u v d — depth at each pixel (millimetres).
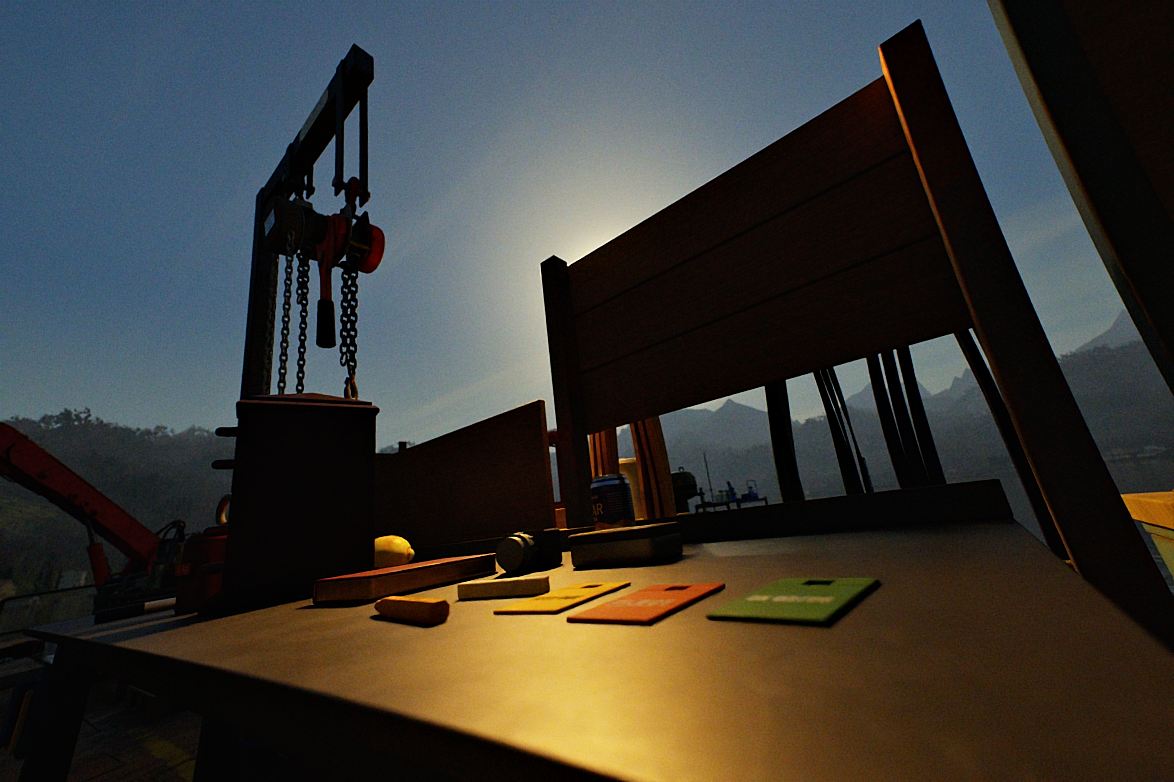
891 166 709
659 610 216
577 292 1106
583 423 1022
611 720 111
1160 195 502
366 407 714
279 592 589
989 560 260
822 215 763
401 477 1419
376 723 141
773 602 203
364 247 1042
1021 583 201
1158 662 116
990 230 583
